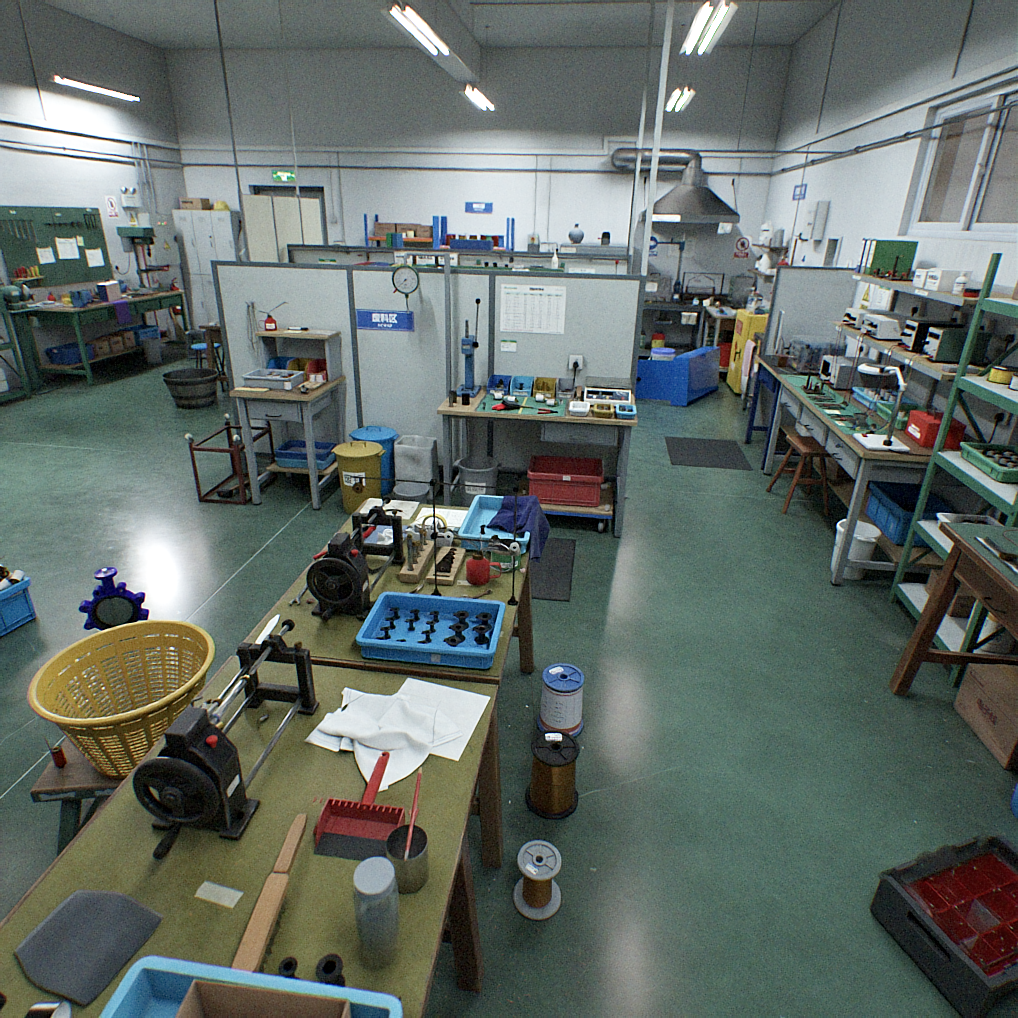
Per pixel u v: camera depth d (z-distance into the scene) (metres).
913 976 1.719
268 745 1.378
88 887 1.129
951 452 3.079
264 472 4.921
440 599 1.885
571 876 1.957
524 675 2.811
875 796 2.258
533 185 8.892
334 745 1.440
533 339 4.272
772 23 7.061
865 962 1.748
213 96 9.007
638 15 6.901
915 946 1.734
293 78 8.782
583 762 2.369
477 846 2.043
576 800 2.196
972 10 3.894
